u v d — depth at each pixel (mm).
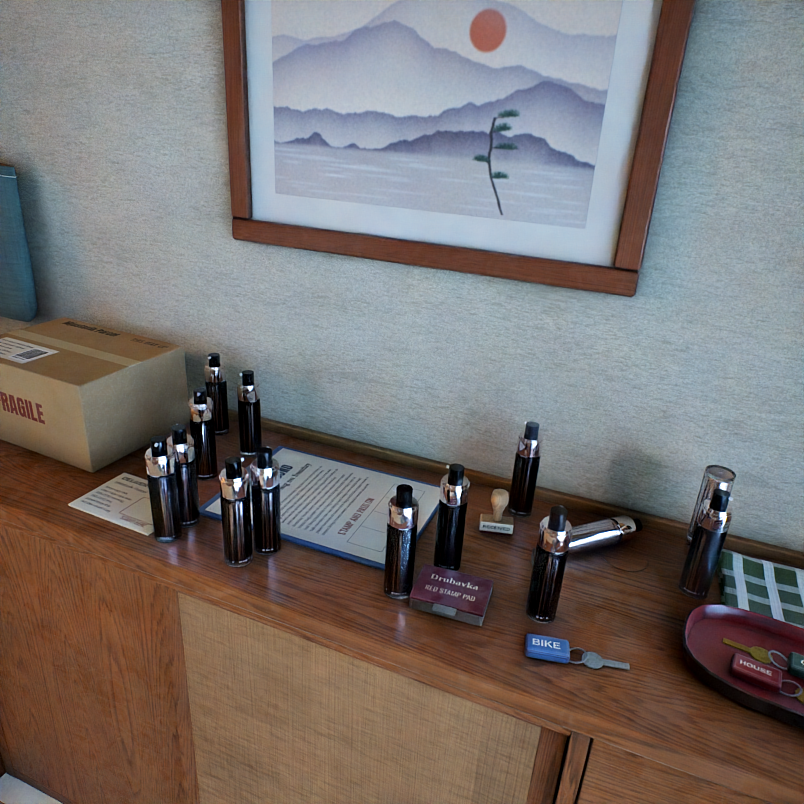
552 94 859
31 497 1001
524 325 1000
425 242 998
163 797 1231
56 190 1267
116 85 1129
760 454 933
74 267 1321
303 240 1067
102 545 915
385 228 1018
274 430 1255
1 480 1040
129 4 1065
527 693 714
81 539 929
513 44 856
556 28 831
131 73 1109
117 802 1311
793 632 794
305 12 946
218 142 1092
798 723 681
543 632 799
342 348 1142
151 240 1221
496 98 888
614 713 694
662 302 911
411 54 910
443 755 841
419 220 992
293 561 896
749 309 872
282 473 1097
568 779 749
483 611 798
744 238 844
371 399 1157
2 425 1139
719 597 877
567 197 898
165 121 1117
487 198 940
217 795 1089
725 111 804
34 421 1093
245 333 1213
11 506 977
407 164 968
